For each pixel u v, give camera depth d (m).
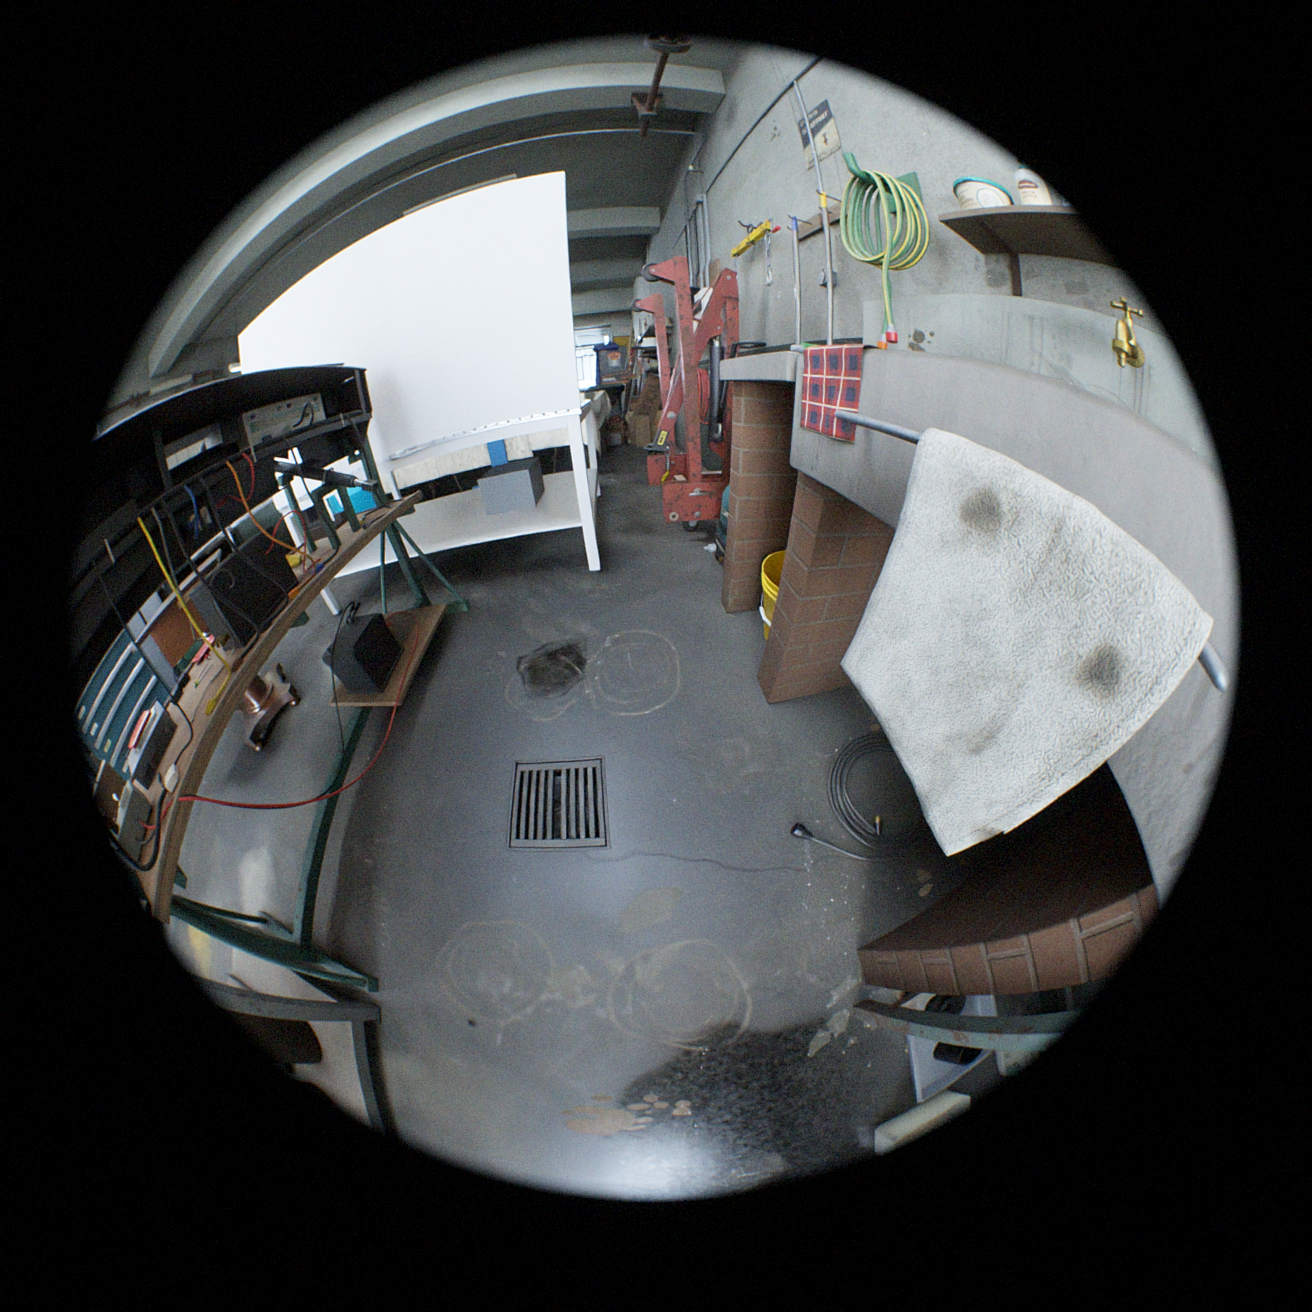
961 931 0.178
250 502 0.378
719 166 0.710
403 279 0.518
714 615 1.215
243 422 0.267
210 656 0.293
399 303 0.580
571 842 0.619
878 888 0.451
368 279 0.452
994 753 0.141
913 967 0.199
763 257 0.964
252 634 0.350
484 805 0.675
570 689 0.973
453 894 0.483
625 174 1.273
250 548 0.342
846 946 0.367
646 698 0.939
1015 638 0.132
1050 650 0.102
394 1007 0.198
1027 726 0.115
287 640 1.210
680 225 1.713
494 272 0.617
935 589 0.208
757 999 0.315
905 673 0.253
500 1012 0.277
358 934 0.319
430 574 1.615
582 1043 0.245
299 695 0.902
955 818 0.166
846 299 0.670
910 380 0.222
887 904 0.414
